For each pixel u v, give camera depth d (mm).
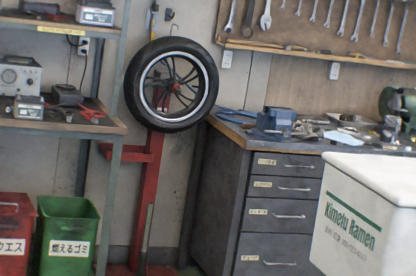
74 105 3911
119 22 4196
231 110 4355
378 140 4299
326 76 4632
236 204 3949
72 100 3903
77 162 4310
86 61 4068
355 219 2591
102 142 4325
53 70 4153
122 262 4522
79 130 3641
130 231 4497
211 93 4159
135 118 4112
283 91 4573
